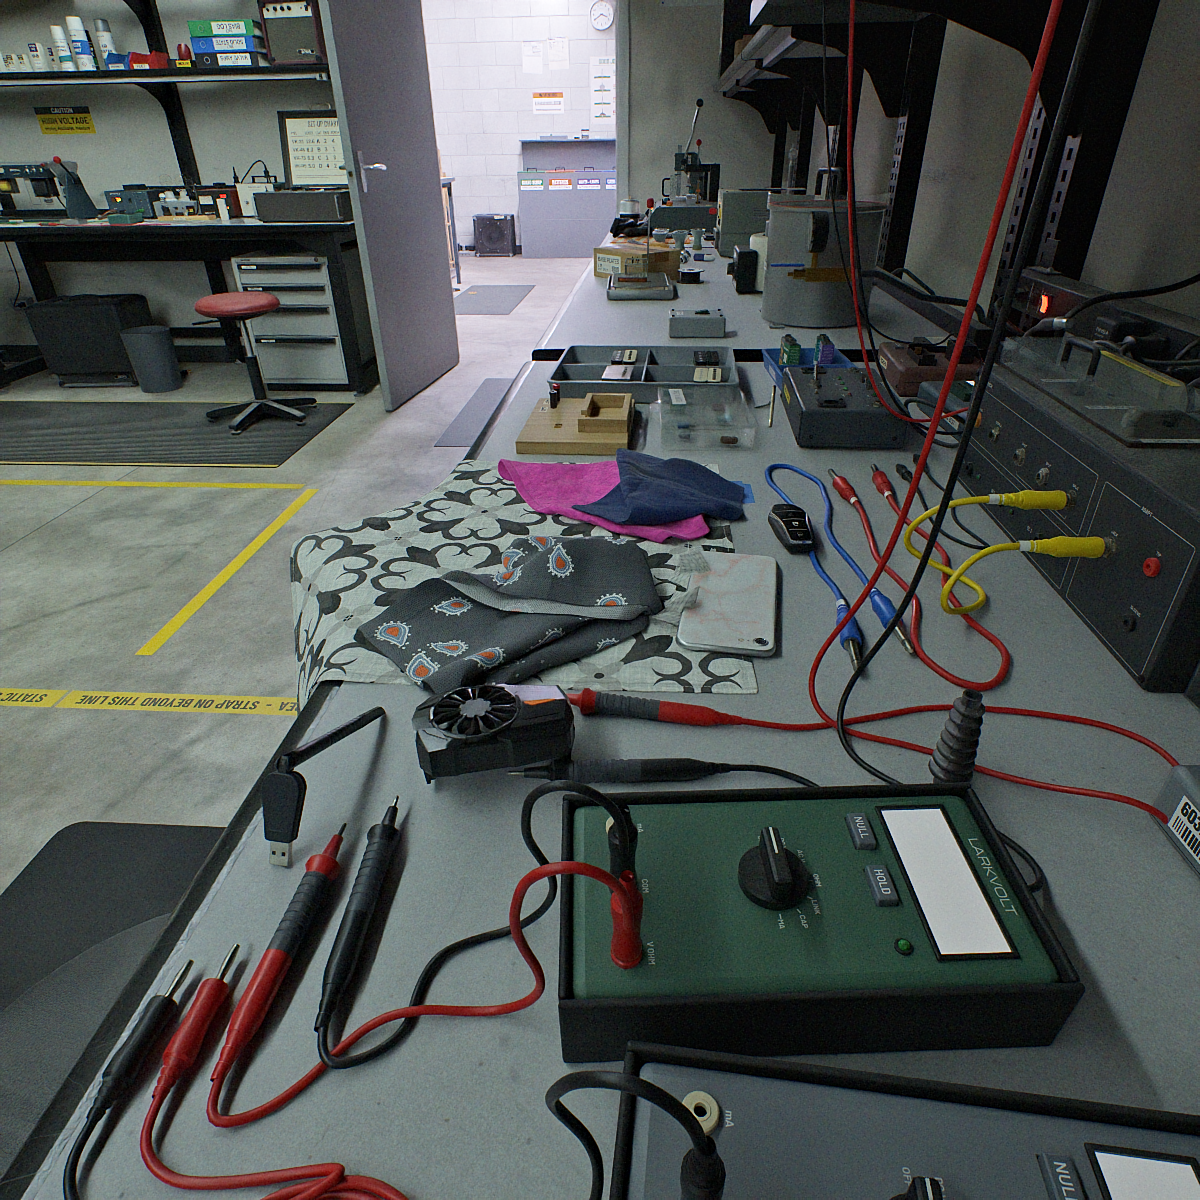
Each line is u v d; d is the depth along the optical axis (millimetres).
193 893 349
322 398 3853
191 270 4291
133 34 3738
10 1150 481
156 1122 266
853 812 327
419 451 3151
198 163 4011
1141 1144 221
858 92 2288
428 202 3844
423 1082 276
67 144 4007
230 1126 261
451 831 378
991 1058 281
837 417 821
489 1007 296
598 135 8440
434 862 361
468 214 8937
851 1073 237
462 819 384
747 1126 226
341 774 413
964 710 370
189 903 344
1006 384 661
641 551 579
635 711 443
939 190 1862
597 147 8487
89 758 1568
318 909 340
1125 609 484
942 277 1829
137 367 3911
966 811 327
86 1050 289
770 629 516
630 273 1854
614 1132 261
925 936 279
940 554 621
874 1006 263
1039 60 280
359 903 328
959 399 881
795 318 1408
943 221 1831
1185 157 989
